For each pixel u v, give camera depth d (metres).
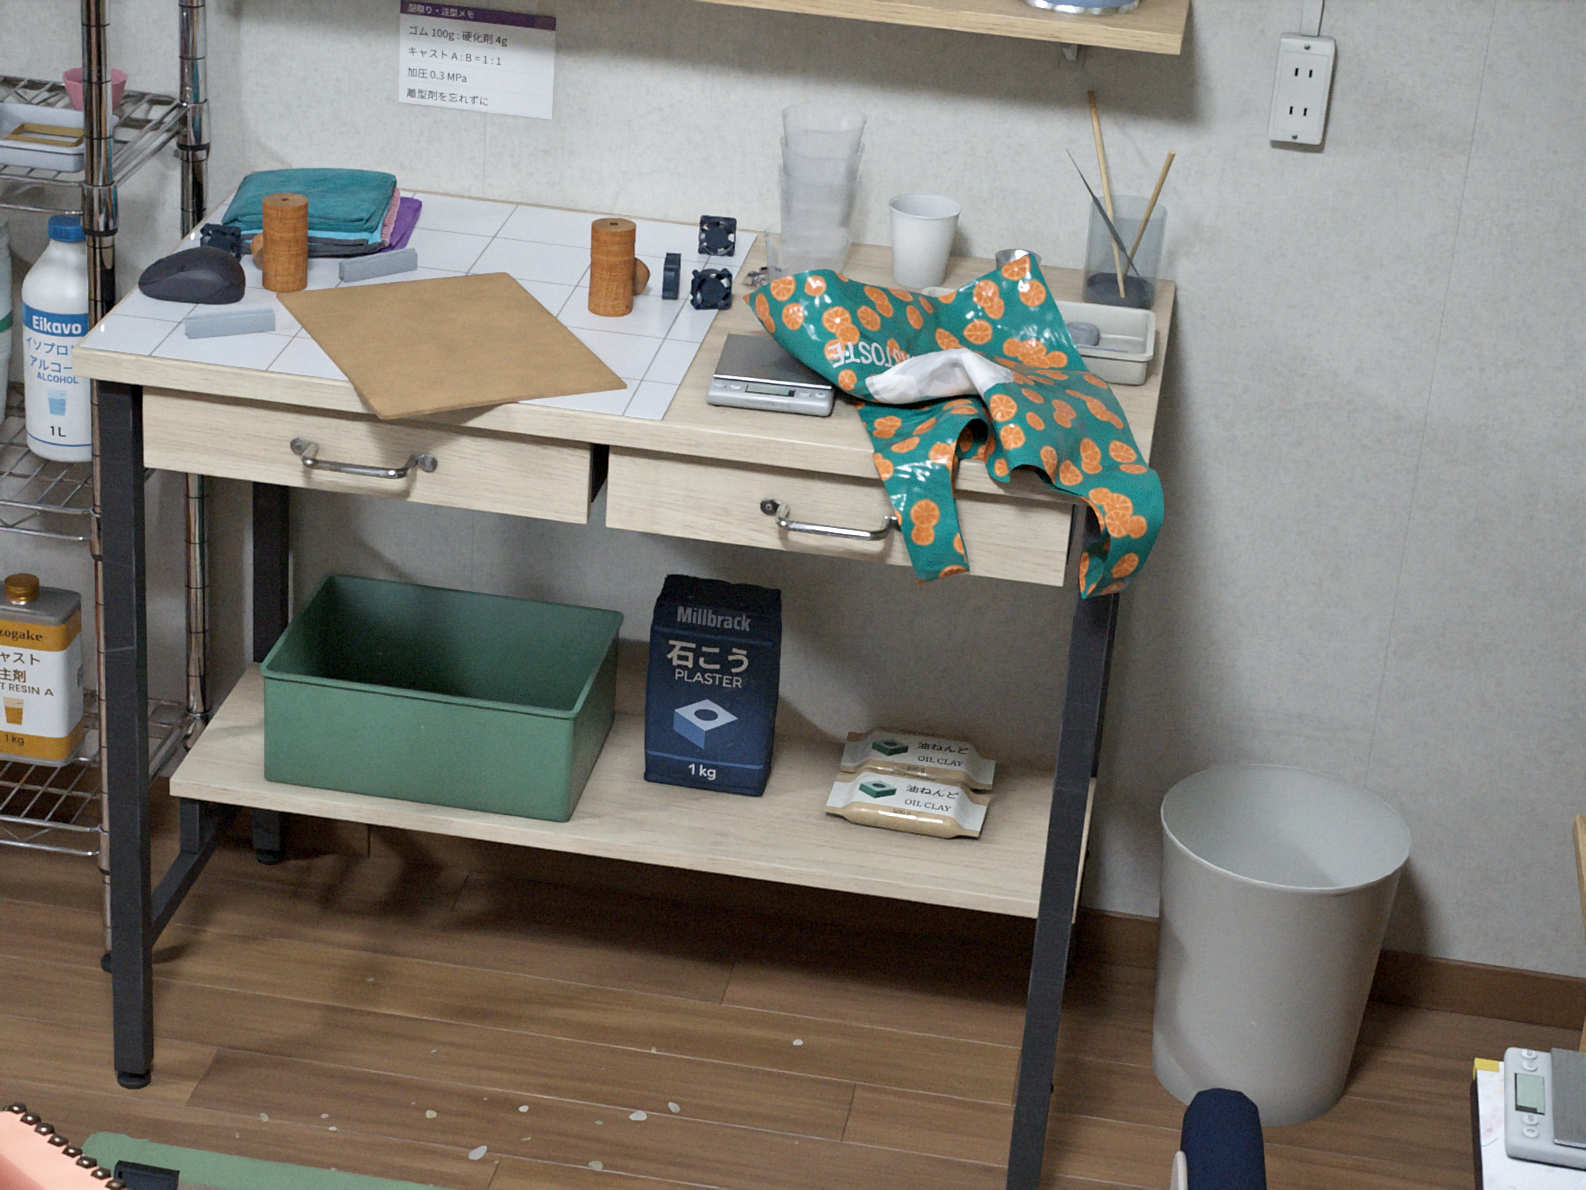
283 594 3.316
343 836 3.467
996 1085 3.168
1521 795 3.238
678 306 2.909
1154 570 3.199
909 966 3.353
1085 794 2.771
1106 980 3.355
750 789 3.155
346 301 2.851
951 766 3.191
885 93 3.039
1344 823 3.195
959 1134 3.090
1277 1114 3.132
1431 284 3.034
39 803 3.510
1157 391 2.810
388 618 3.273
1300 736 3.249
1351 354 3.074
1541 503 3.107
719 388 2.705
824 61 3.036
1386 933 3.327
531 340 2.798
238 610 3.381
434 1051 3.153
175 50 3.133
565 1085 3.117
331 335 2.776
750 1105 3.109
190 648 3.369
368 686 3.053
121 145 3.183
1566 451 3.081
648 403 2.700
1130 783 3.301
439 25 3.079
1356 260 3.035
